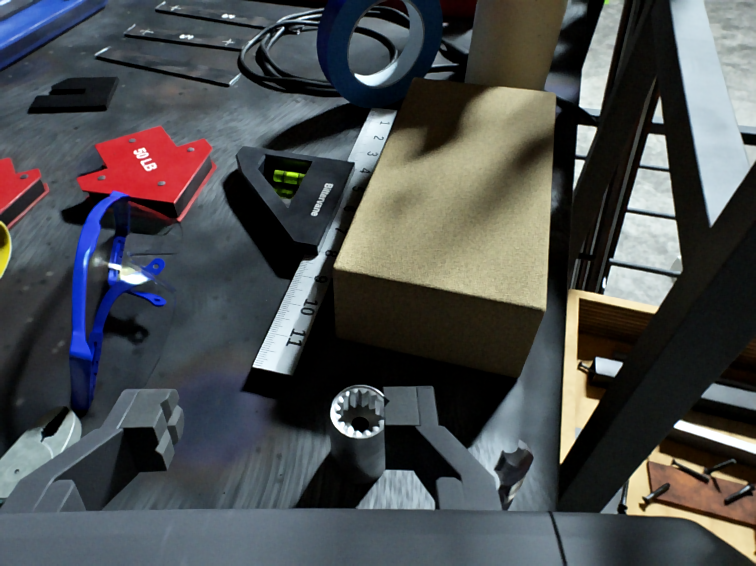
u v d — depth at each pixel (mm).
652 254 1665
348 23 462
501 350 299
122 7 711
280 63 602
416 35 511
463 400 306
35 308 357
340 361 325
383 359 326
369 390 258
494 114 399
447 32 654
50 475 132
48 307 357
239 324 346
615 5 3003
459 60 602
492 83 480
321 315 350
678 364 236
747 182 193
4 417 303
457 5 671
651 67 454
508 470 156
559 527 107
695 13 362
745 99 2284
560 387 312
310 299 345
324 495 270
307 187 413
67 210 427
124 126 512
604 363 611
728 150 255
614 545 103
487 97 417
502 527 107
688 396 248
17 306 358
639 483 544
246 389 312
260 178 421
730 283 200
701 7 368
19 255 392
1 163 442
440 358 320
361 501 268
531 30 442
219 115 526
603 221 776
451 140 376
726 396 582
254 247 396
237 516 112
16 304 360
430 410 146
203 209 427
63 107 528
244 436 292
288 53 620
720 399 580
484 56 471
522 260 293
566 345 582
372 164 448
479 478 125
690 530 106
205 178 451
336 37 465
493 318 283
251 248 395
